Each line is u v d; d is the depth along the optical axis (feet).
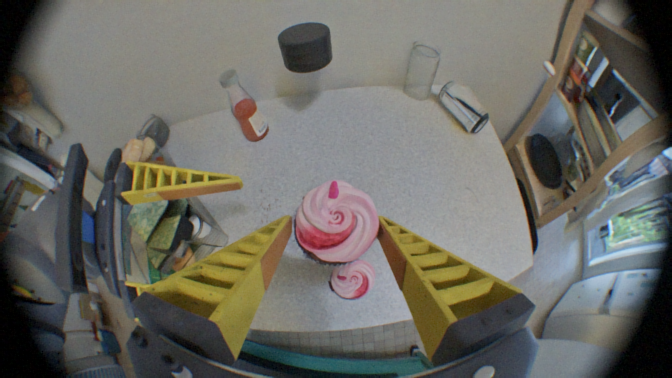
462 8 0.945
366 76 1.581
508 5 0.719
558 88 1.079
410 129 1.428
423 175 1.269
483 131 1.389
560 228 2.894
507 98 1.748
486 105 1.884
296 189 1.290
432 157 1.320
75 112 0.712
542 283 2.442
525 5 0.584
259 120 1.358
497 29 1.013
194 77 1.324
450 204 1.172
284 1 0.963
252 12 0.988
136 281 1.007
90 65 0.497
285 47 0.963
